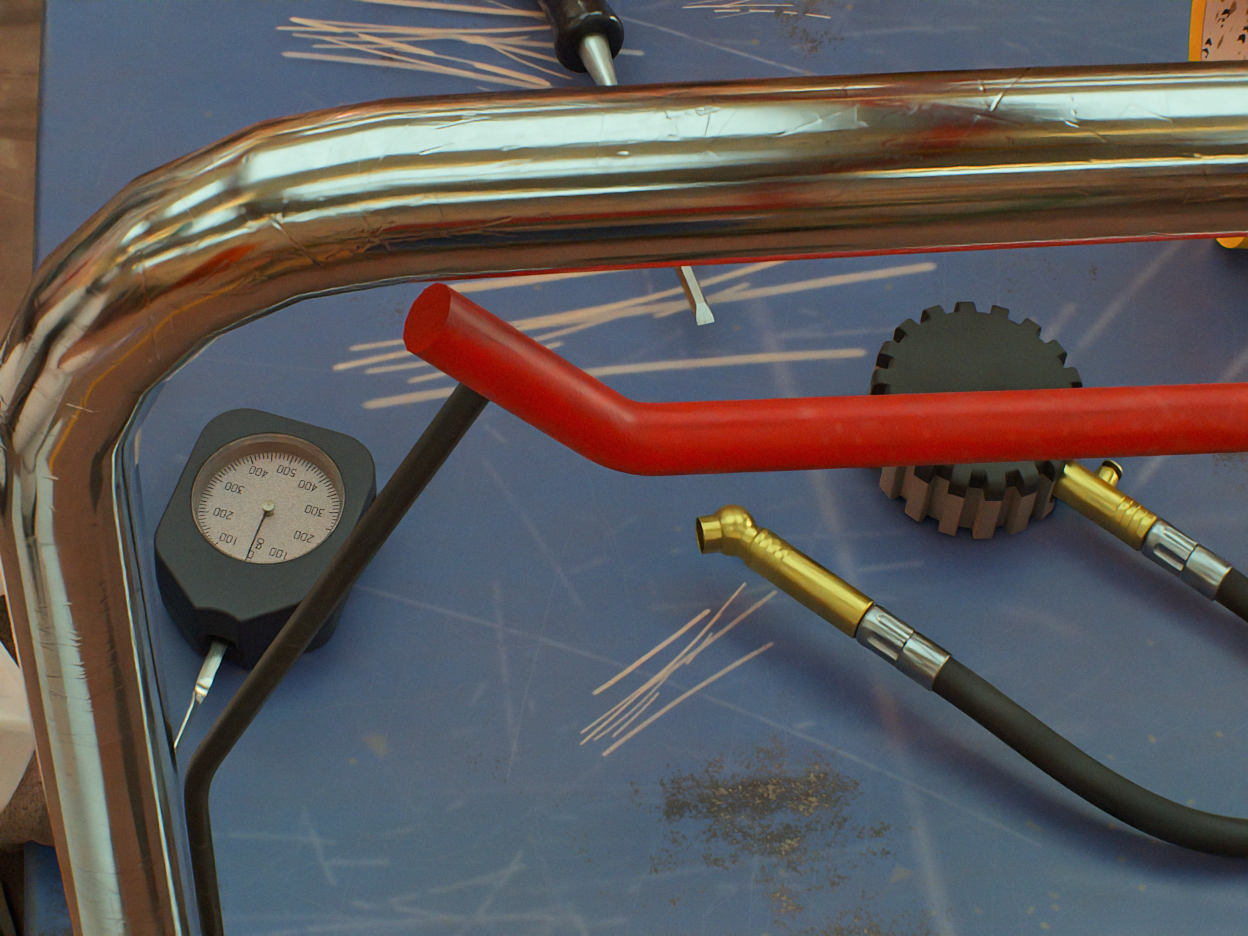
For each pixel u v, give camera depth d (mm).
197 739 895
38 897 858
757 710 912
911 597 941
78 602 512
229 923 856
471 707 908
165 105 1062
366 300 1008
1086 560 954
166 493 953
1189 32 1113
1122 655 931
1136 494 972
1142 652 932
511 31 1093
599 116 457
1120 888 877
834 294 1020
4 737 730
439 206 452
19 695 739
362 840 876
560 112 457
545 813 885
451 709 907
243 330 997
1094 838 888
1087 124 464
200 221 454
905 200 462
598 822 884
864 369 1000
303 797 885
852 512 962
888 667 924
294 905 861
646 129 457
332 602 561
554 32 1067
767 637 929
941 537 957
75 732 543
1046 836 888
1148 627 938
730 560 947
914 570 948
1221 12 1045
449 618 928
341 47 1084
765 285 1021
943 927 867
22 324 475
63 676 530
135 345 464
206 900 655
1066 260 1035
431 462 524
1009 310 1019
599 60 1057
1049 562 953
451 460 967
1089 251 1039
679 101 460
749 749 903
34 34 1930
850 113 461
